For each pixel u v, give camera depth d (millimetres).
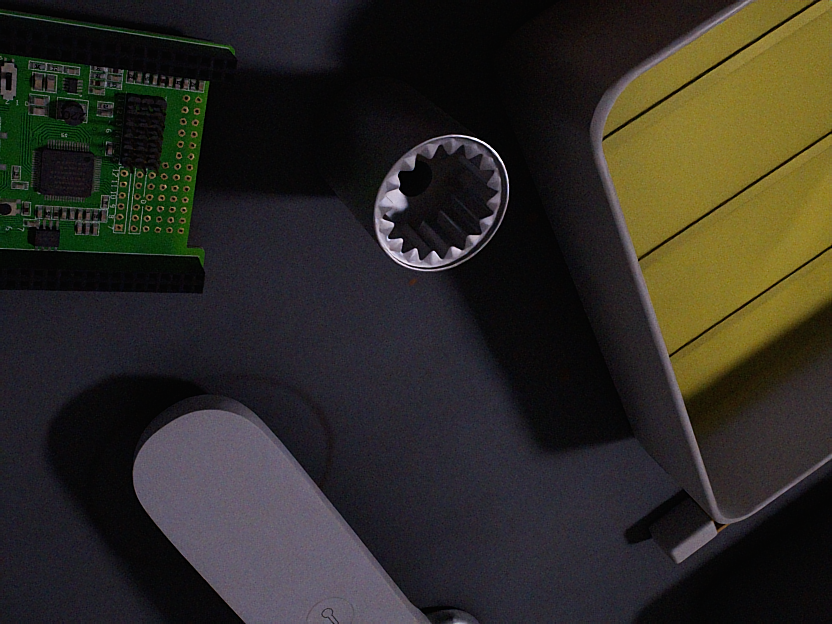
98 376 215
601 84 178
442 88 214
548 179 219
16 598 238
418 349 253
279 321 228
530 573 332
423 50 207
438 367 260
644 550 357
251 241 213
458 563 311
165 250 193
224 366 228
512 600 336
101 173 179
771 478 287
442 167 194
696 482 266
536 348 273
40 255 180
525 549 323
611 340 257
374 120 185
